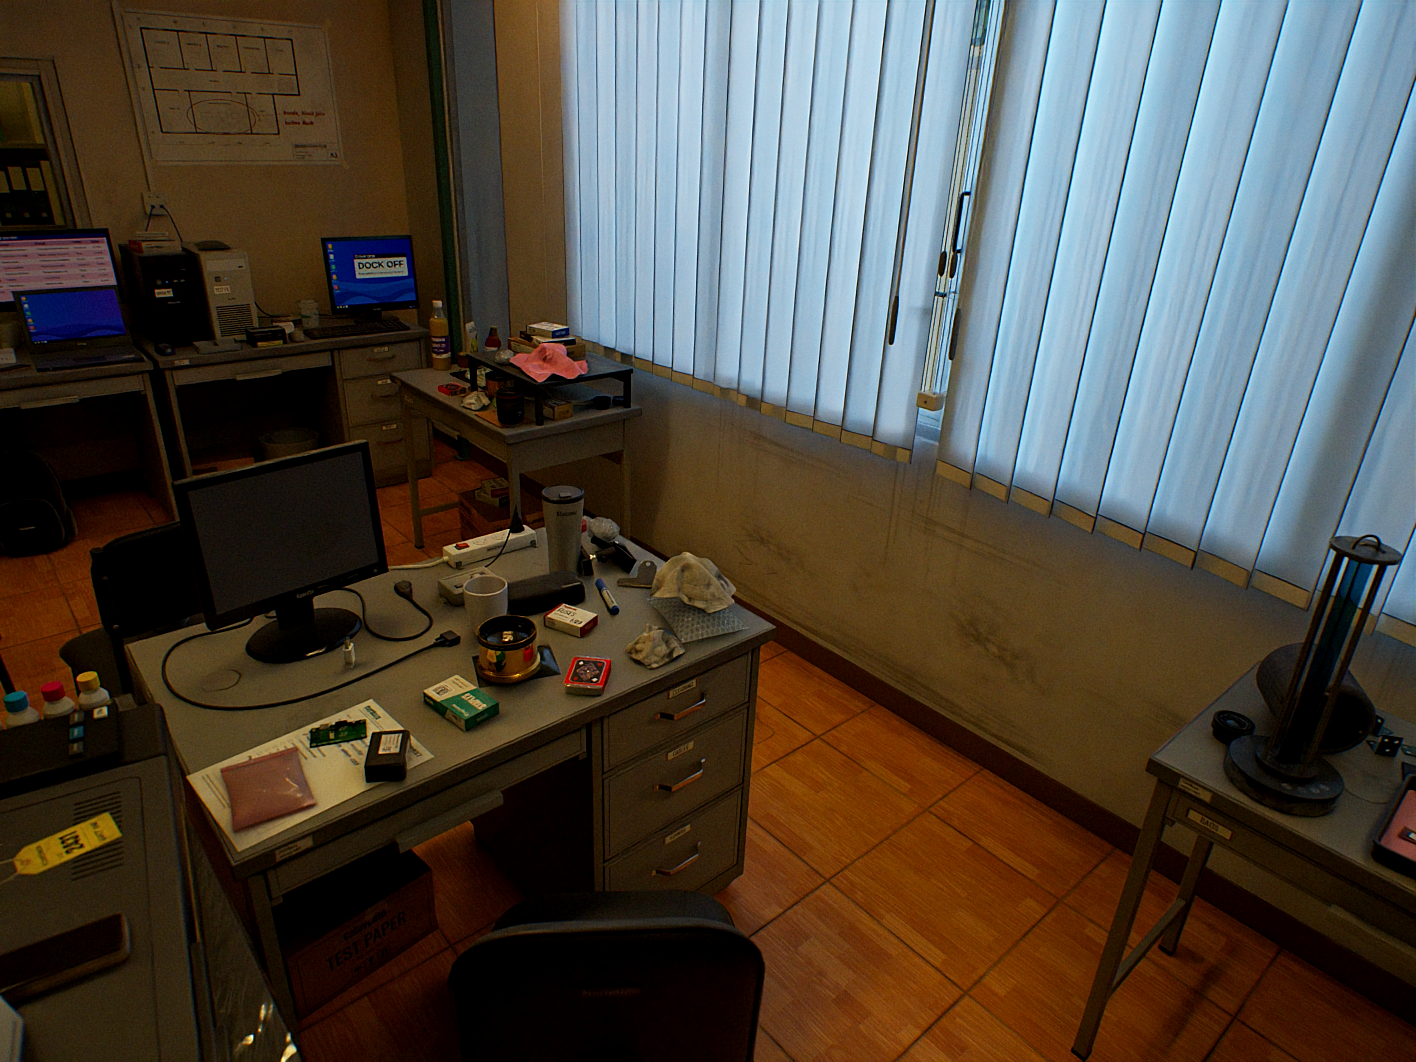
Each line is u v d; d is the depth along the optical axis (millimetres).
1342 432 1669
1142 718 2196
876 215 2333
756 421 2993
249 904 1300
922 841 2326
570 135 3261
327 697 1549
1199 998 1932
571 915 1517
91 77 3611
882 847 2301
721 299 2856
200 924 991
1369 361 1610
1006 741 2529
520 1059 1017
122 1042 756
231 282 3694
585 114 3160
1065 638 2305
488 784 1488
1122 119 1825
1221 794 1414
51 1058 741
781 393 2768
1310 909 2001
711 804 1937
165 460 3636
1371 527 1675
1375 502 1662
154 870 926
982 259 2146
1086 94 1857
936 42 2090
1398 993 1897
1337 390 1664
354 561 1722
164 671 1590
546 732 1501
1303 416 1698
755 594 3223
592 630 1786
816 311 2580
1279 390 1733
